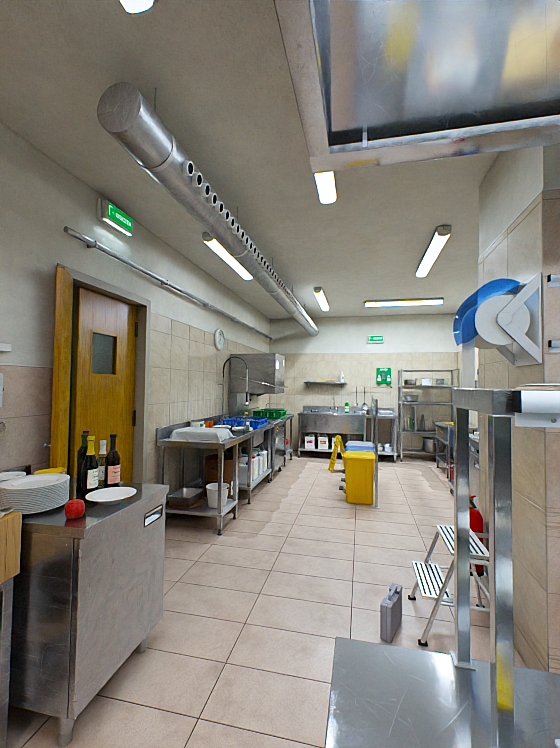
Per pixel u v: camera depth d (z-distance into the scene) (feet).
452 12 2.623
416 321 23.804
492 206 7.685
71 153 7.509
